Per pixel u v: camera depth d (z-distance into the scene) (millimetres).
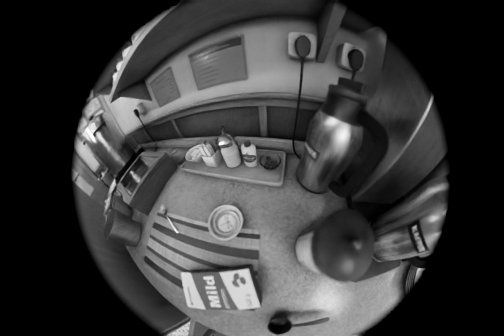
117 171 288
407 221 63
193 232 241
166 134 512
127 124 473
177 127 436
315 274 162
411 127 51
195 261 190
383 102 100
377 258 109
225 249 217
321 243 107
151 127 475
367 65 108
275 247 218
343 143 152
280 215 269
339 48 106
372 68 106
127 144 345
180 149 520
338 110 135
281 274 175
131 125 481
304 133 365
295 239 225
